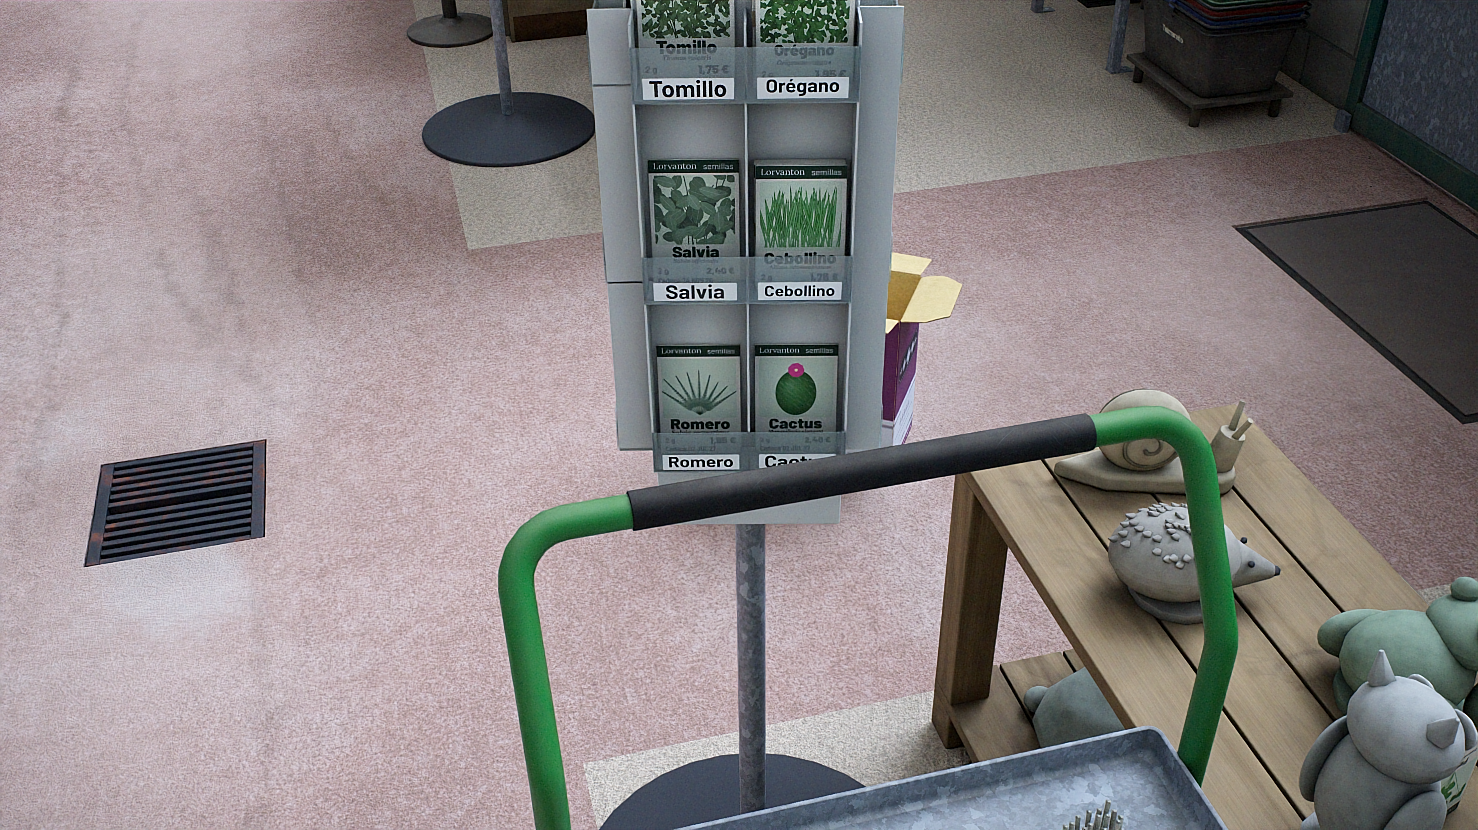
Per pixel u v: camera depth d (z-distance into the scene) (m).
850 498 2.549
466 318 3.068
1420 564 2.388
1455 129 3.435
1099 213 3.432
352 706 2.153
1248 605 1.588
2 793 2.024
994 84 4.088
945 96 4.022
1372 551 1.660
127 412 2.793
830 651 2.237
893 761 2.054
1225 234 3.339
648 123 1.148
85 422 2.767
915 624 2.284
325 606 2.334
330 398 2.825
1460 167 3.423
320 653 2.245
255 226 3.426
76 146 3.816
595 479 2.602
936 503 2.535
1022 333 2.994
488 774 2.043
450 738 2.099
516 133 3.784
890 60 1.117
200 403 2.816
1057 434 1.047
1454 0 3.371
